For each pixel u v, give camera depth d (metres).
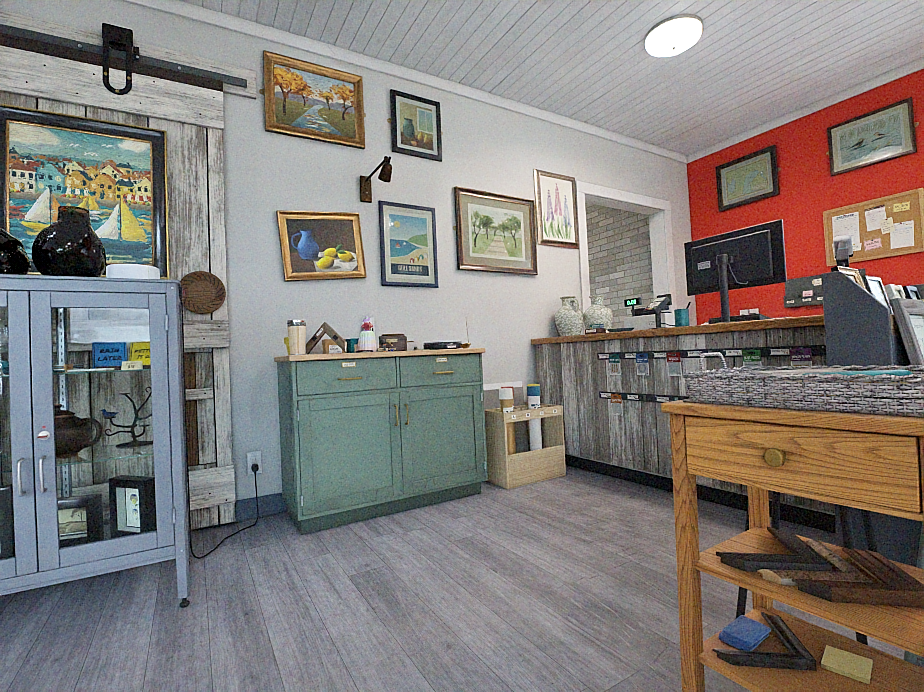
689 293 2.506
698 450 0.926
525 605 1.460
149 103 2.181
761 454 0.820
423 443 2.451
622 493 2.543
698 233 4.499
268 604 1.530
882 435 0.670
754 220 4.040
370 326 2.494
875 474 0.678
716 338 2.224
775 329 1.995
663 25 2.629
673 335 2.428
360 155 2.804
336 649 1.275
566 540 1.950
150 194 2.174
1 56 1.900
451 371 2.511
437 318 3.031
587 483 2.767
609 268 5.478
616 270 5.389
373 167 2.845
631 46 2.849
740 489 2.142
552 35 2.727
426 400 2.471
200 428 2.269
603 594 1.501
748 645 0.946
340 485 2.212
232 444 2.345
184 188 2.269
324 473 2.176
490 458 2.874
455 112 3.176
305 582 1.677
